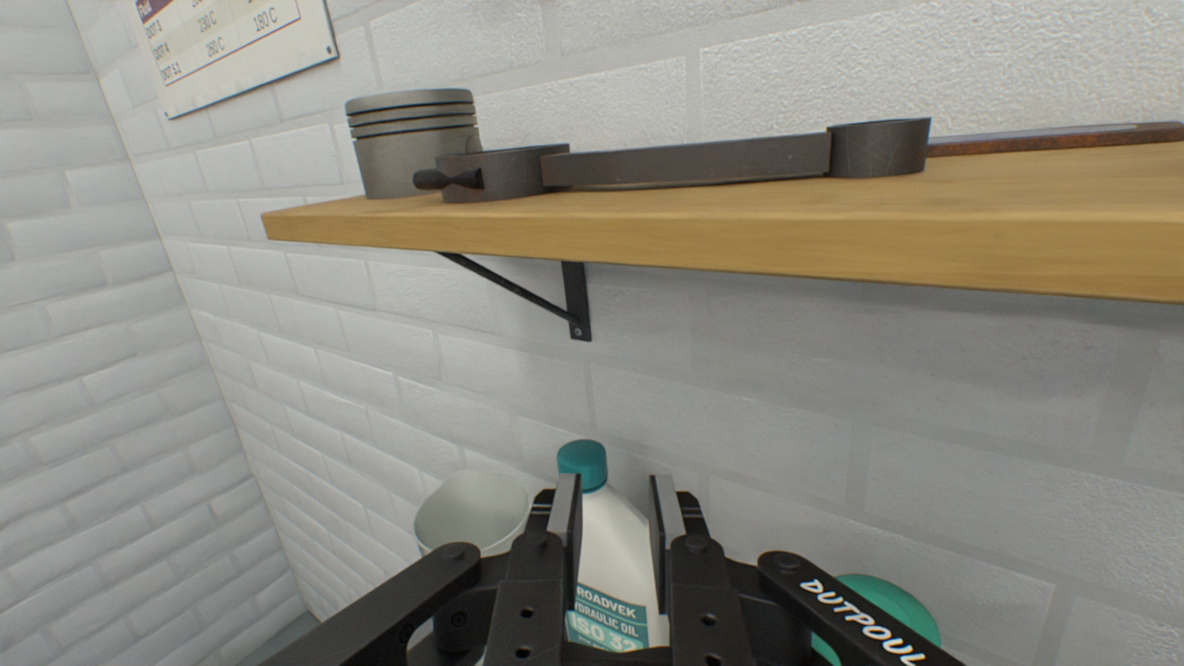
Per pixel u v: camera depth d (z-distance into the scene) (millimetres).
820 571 109
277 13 608
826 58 301
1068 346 280
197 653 1406
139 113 1022
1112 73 237
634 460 513
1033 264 115
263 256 894
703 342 420
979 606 357
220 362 1277
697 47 344
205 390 1338
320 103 630
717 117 350
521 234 207
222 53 721
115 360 1186
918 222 125
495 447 658
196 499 1354
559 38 403
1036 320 286
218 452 1381
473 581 114
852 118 304
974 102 269
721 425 436
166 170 1038
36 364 1085
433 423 734
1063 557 316
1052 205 116
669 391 457
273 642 1547
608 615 421
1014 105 260
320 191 704
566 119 424
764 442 416
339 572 1282
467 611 113
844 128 186
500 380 602
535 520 141
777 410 399
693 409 447
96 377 1164
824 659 110
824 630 95
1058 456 301
